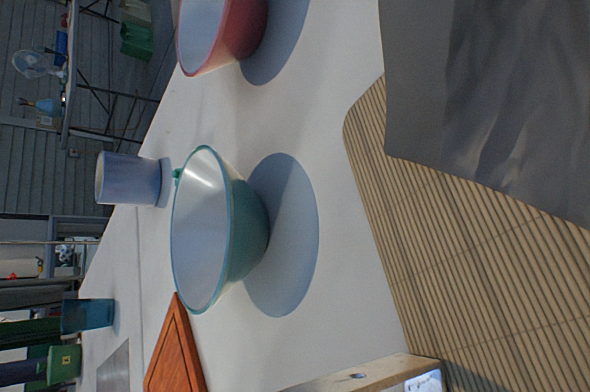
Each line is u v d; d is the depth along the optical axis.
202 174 0.350
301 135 0.299
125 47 3.472
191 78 0.527
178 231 0.367
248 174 0.368
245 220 0.283
